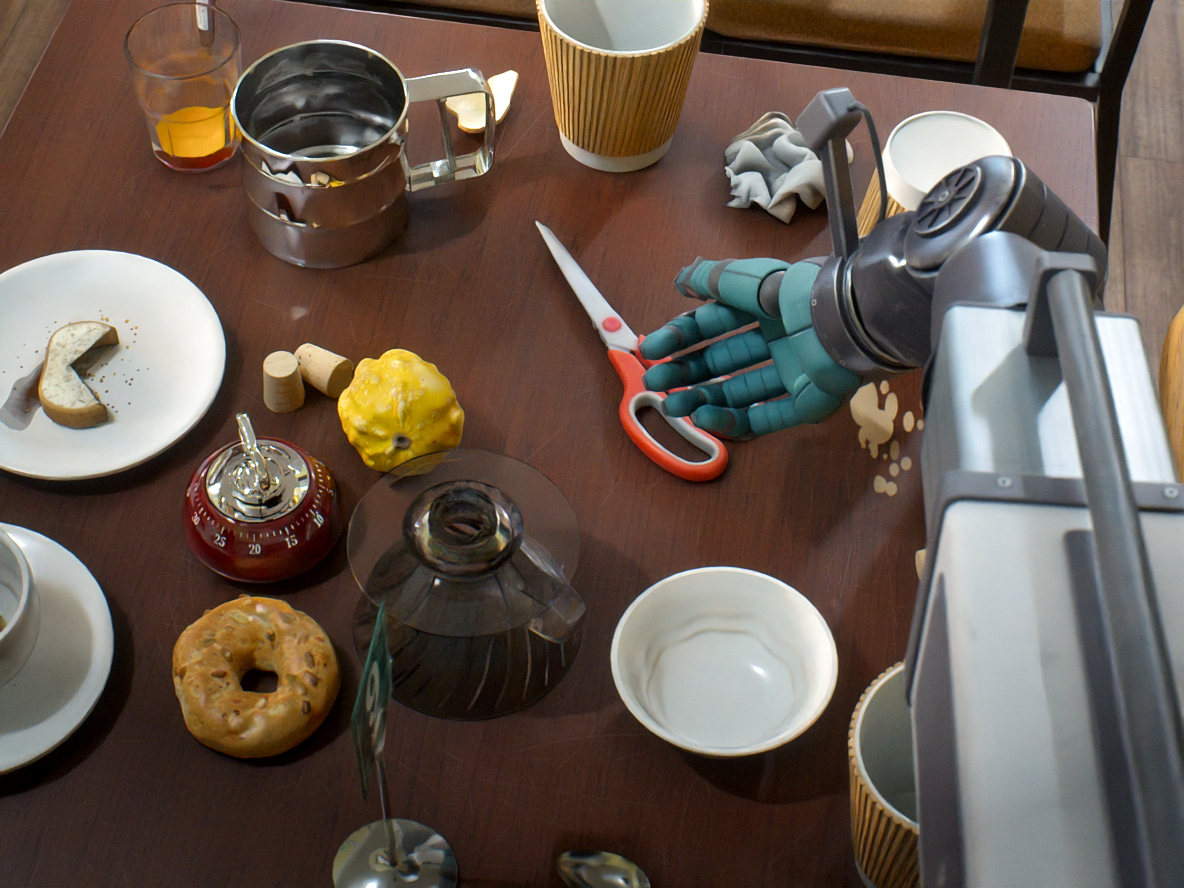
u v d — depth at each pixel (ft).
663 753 3.212
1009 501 2.108
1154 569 2.017
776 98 4.447
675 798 3.147
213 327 3.781
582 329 3.913
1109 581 1.869
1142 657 1.753
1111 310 7.322
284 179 3.846
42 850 2.979
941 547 2.117
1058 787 1.723
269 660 3.250
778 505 3.616
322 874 2.998
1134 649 1.766
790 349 3.267
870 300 2.926
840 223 3.016
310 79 4.102
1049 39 6.148
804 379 3.205
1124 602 1.828
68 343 3.692
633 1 4.288
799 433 3.745
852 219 3.031
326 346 3.841
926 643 2.118
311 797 3.104
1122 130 8.067
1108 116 6.261
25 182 4.119
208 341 3.761
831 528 3.582
